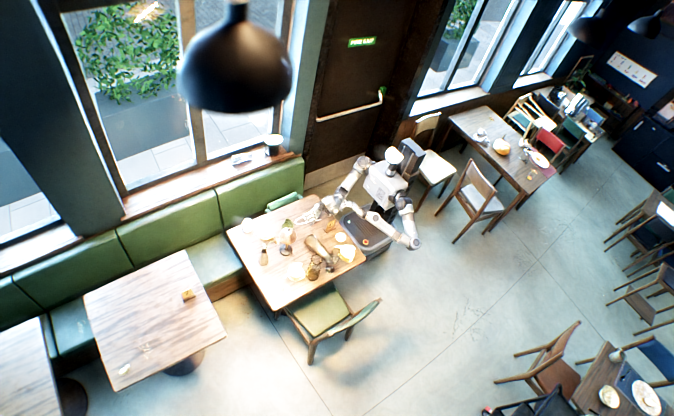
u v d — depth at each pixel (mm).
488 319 2971
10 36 944
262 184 2417
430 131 3600
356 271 3033
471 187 3273
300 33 1762
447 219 3587
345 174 3689
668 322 2805
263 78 814
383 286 2993
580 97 3954
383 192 2475
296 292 2019
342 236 2299
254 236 2186
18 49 981
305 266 2129
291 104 2164
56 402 1384
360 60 2458
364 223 3036
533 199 4092
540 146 4906
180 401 2146
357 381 2475
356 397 2401
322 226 2326
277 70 837
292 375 2421
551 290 3294
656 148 4876
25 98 1103
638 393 1947
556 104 4262
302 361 2496
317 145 2995
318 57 1940
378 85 2824
